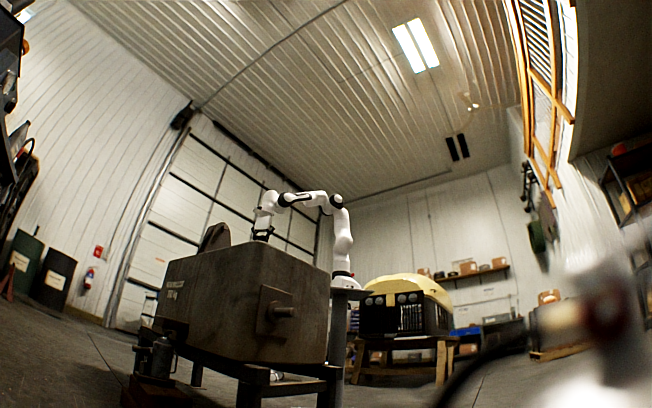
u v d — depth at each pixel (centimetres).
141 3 357.2
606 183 221.7
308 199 172.4
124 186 414.9
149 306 388.1
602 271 9.6
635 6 73.9
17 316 91.0
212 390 141.5
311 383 85.9
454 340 312.8
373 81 535.3
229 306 84.6
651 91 135.0
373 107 597.9
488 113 563.7
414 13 391.0
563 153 284.0
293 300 98.2
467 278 631.1
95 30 371.1
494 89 501.6
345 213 185.6
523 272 542.0
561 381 9.1
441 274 651.3
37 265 219.6
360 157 754.9
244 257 93.2
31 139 85.0
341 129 667.5
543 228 462.1
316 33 447.8
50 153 290.0
